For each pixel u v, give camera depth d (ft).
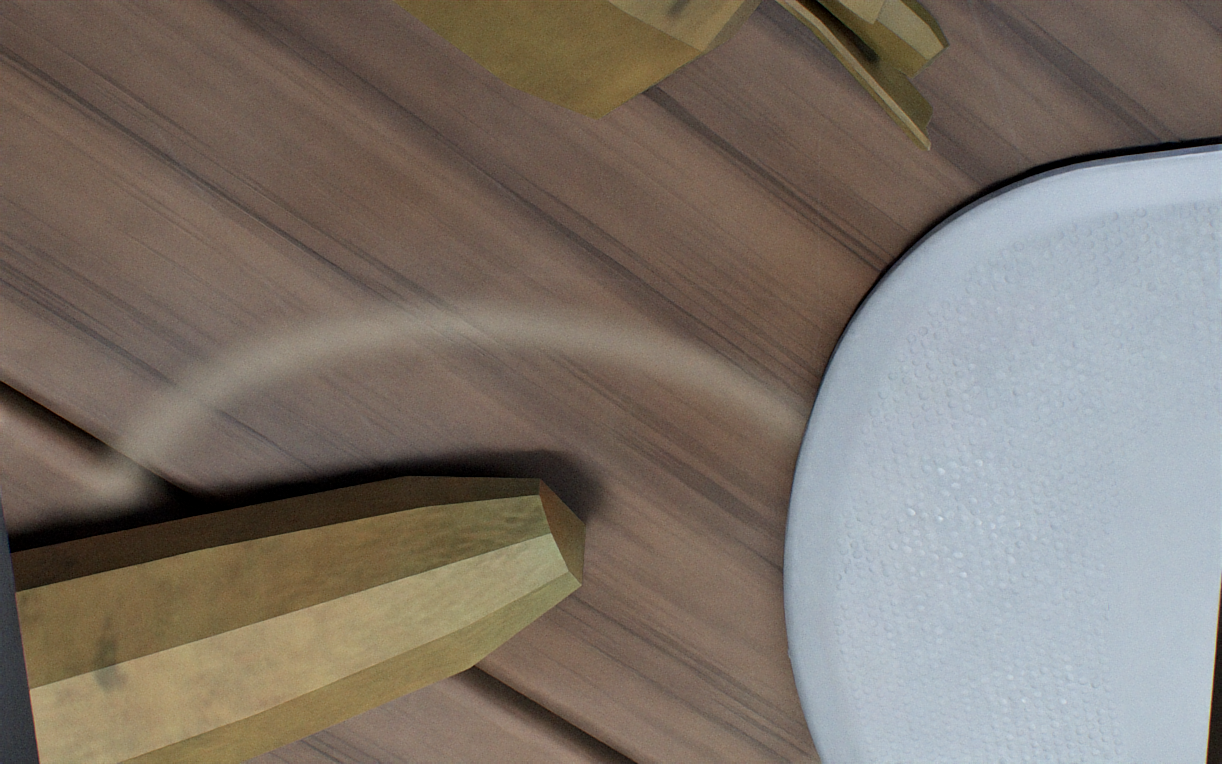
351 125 0.752
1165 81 0.725
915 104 0.661
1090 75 0.725
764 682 0.900
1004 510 0.826
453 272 0.786
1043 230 0.751
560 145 0.752
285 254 0.785
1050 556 0.838
